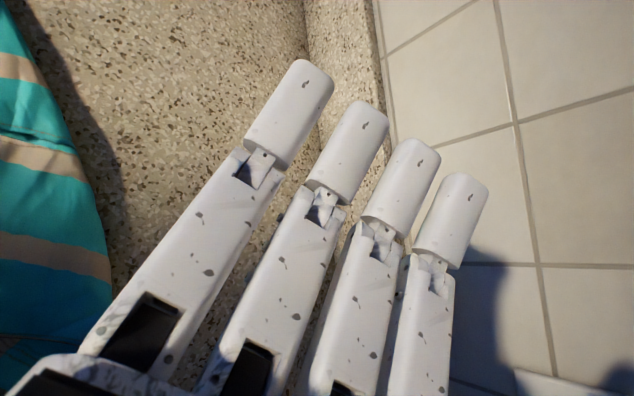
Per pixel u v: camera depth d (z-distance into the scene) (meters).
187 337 0.054
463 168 0.262
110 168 0.240
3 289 0.192
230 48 0.321
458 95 0.262
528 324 0.231
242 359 0.058
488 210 0.248
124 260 0.239
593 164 0.197
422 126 0.289
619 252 0.190
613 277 0.193
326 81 0.084
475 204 0.094
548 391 0.219
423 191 0.089
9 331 0.192
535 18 0.217
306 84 0.082
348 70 0.341
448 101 0.269
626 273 0.189
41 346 0.202
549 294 0.220
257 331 0.059
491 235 0.248
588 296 0.203
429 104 0.283
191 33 0.296
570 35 0.203
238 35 0.330
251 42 0.339
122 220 0.241
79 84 0.234
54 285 0.204
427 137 0.286
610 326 0.196
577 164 0.204
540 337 0.225
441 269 0.091
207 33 0.307
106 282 0.220
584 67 0.198
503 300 0.243
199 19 0.303
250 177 0.076
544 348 0.224
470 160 0.257
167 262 0.057
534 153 0.222
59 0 0.232
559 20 0.207
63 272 0.206
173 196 0.268
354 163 0.084
